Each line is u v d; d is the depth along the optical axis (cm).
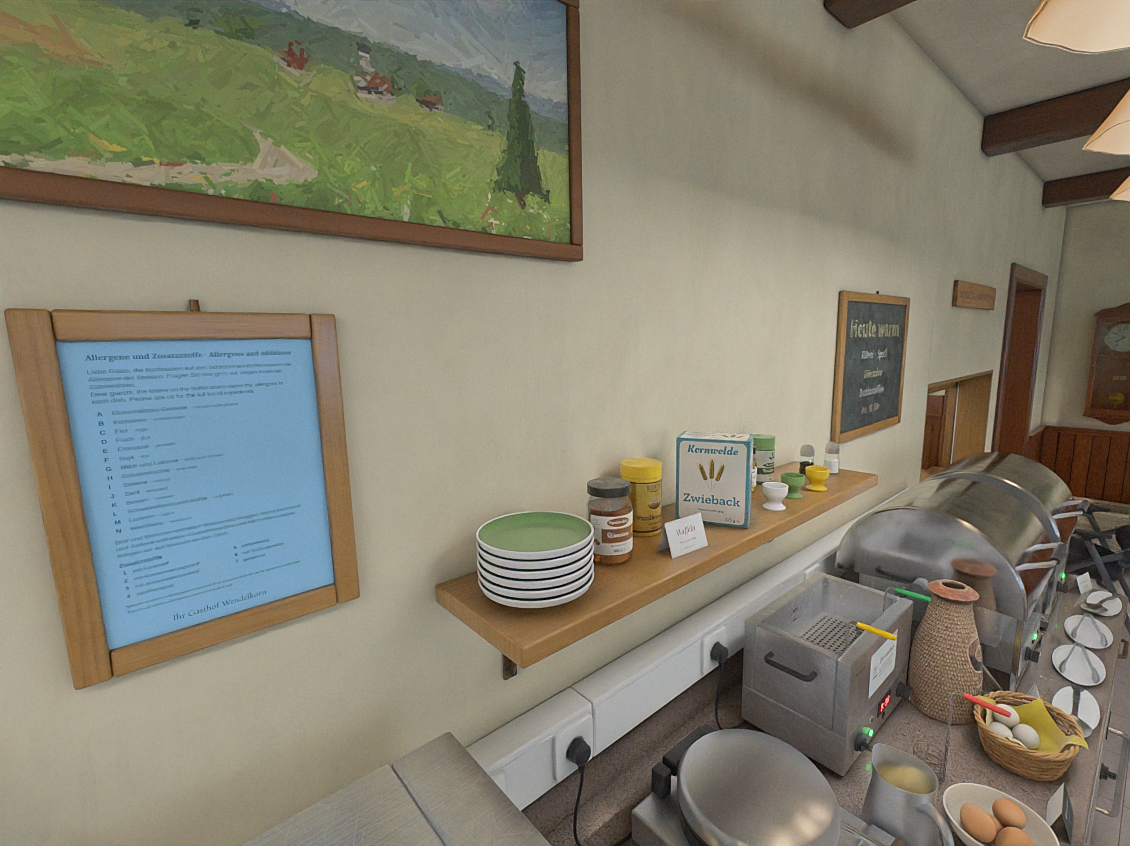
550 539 71.0
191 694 56.4
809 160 132.4
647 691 100.2
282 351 57.8
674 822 85.8
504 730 84.1
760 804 79.1
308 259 59.5
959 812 91.9
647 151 93.7
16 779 48.1
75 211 46.7
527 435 82.7
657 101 94.0
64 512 47.0
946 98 195.1
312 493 61.4
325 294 61.0
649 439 102.5
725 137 108.4
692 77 99.6
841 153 143.6
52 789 49.8
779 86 119.7
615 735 95.1
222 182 52.3
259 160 54.1
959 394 306.2
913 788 89.3
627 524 78.4
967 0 149.2
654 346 100.6
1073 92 208.3
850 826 78.1
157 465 51.6
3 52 42.0
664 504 107.9
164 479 52.1
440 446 72.9
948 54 177.9
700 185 104.6
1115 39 59.8
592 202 86.4
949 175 206.9
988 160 241.9
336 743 67.5
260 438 57.2
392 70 61.9
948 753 107.7
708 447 93.7
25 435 46.1
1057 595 165.3
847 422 163.3
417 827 51.7
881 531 135.6
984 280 260.2
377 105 61.2
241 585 57.5
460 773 58.1
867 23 145.7
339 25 57.7
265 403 57.2
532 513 78.6
